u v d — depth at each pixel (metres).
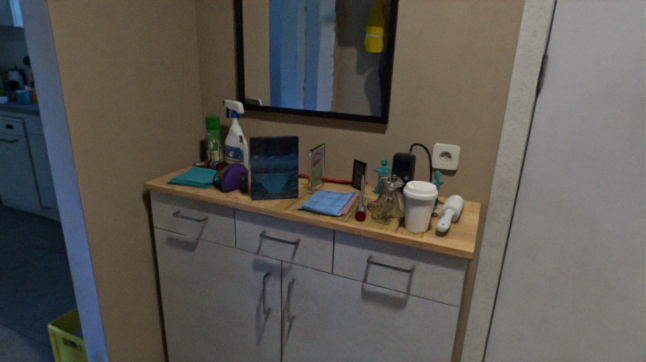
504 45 1.159
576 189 1.185
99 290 1.349
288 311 1.267
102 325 1.385
